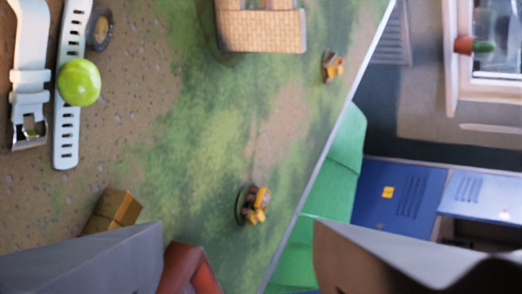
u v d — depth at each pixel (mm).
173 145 559
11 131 376
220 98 629
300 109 837
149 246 100
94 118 455
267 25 564
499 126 2351
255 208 702
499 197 1888
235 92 658
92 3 437
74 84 389
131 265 90
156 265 106
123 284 85
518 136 2346
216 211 650
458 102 2352
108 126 471
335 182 1265
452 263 67
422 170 2171
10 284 59
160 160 543
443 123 2472
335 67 890
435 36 2163
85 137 449
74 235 450
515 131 2334
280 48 567
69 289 65
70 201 442
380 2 1153
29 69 376
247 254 735
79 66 392
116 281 82
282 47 565
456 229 2391
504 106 2265
